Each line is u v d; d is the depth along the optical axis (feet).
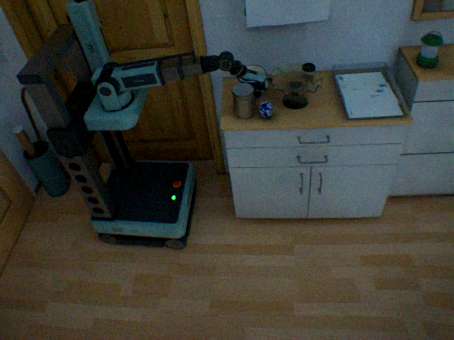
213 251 7.052
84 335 6.201
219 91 6.945
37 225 8.175
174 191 7.237
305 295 6.150
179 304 6.387
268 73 6.559
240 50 6.315
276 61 6.379
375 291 5.984
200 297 6.424
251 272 6.622
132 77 5.381
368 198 6.441
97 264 7.225
